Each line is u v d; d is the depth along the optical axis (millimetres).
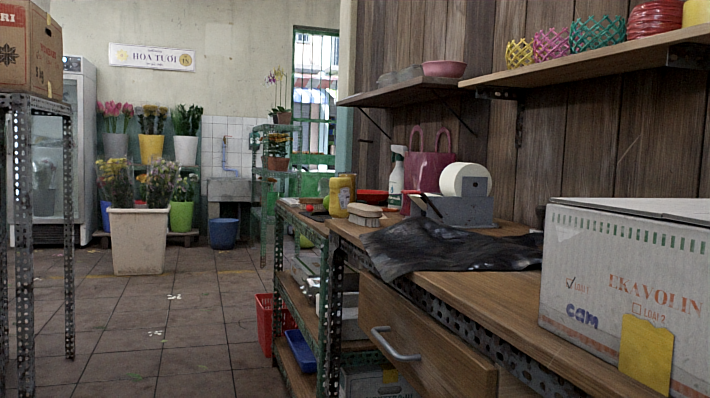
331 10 5545
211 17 5207
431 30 1858
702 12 722
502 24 1424
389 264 819
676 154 903
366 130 2560
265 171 3999
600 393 409
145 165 4865
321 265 1382
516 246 850
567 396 468
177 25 5124
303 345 2164
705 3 718
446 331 686
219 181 4871
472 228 1221
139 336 2544
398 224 1035
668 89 920
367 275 977
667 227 389
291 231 5645
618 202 482
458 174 1237
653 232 401
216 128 5312
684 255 375
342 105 2196
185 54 5155
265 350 2335
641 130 975
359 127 2671
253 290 3427
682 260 376
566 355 460
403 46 2110
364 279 984
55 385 2008
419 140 1948
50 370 2135
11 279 3481
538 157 1267
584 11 1122
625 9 1014
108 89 5002
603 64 935
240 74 5338
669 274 386
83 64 4375
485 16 1509
